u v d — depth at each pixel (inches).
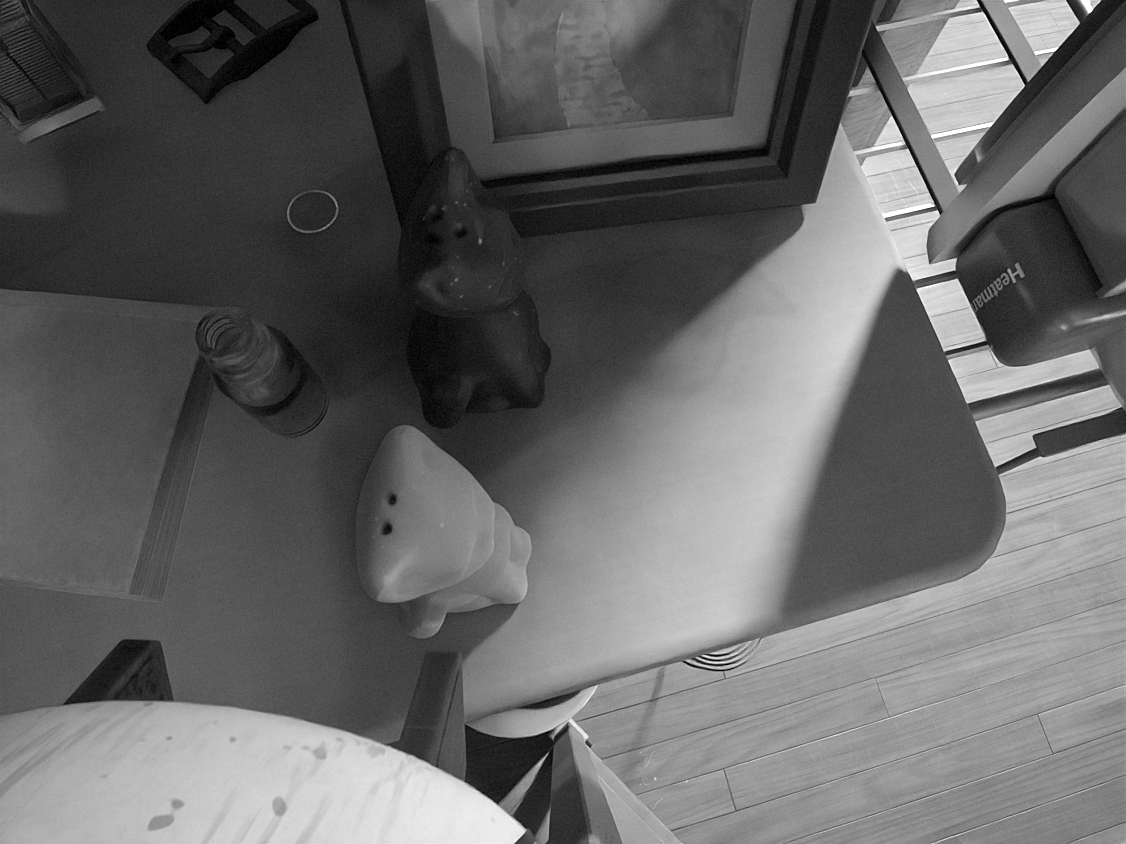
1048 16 58.31
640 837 32.82
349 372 11.40
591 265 12.00
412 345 9.92
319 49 13.23
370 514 6.66
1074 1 14.61
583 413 11.26
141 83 12.98
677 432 11.19
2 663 10.07
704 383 11.43
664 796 41.23
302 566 10.53
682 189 11.41
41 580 9.51
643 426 11.21
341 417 11.19
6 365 10.57
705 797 41.24
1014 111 9.86
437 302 7.25
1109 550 45.61
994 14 14.22
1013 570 45.18
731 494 10.92
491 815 2.52
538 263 12.00
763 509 10.86
